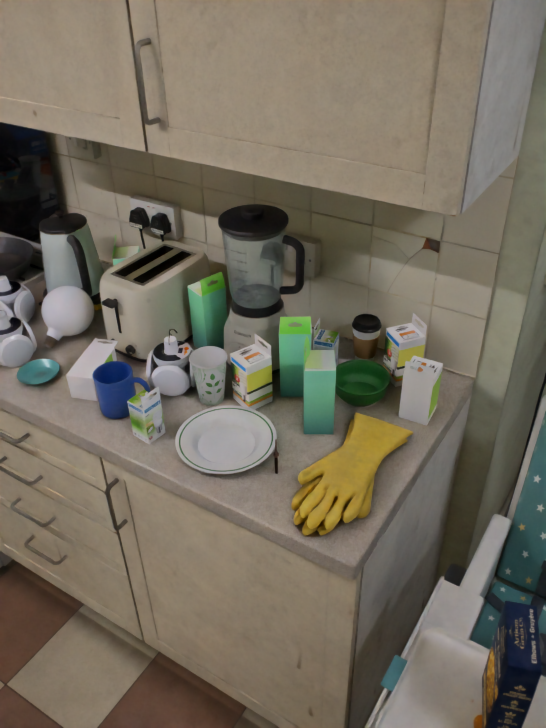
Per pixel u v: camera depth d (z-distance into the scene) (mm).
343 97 992
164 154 1233
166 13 1082
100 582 1770
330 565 1131
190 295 1535
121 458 1329
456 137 930
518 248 1299
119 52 1169
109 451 1340
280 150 1094
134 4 1102
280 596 1311
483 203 1282
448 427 1410
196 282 1542
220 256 1726
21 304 1680
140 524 1475
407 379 1334
